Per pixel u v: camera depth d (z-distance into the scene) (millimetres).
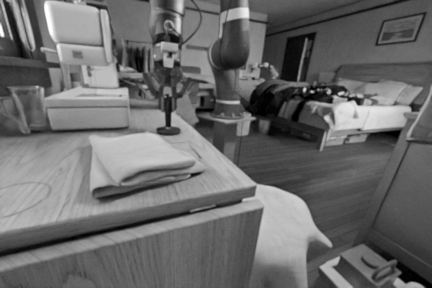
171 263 245
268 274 532
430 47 3152
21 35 760
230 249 279
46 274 186
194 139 471
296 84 3197
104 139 370
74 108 461
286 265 494
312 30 5109
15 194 235
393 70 3557
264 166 2067
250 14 4998
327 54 4781
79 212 211
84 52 447
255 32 5217
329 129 2414
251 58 5440
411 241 871
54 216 203
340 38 4460
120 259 213
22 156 334
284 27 5994
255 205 275
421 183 824
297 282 492
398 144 879
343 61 4441
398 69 3494
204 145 435
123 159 272
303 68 6780
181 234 234
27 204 219
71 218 202
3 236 181
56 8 404
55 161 323
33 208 213
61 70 1132
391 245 938
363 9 3986
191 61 4861
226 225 258
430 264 819
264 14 5136
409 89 3197
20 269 175
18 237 186
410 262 876
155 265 236
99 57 461
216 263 279
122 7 3974
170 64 474
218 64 861
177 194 252
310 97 2782
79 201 228
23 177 271
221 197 268
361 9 4019
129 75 1492
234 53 749
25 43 773
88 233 225
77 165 313
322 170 2048
